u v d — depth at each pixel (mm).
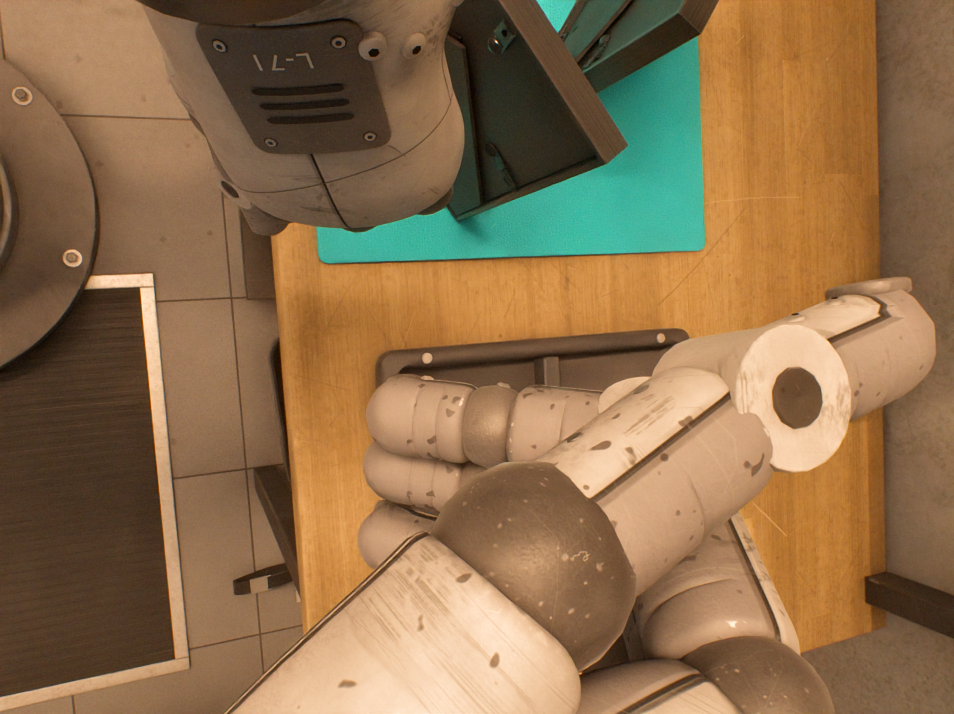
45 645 1165
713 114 567
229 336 1248
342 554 475
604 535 77
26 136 1080
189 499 1237
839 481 635
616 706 73
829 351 92
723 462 84
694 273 567
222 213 1234
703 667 81
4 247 1034
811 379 90
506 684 68
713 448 84
